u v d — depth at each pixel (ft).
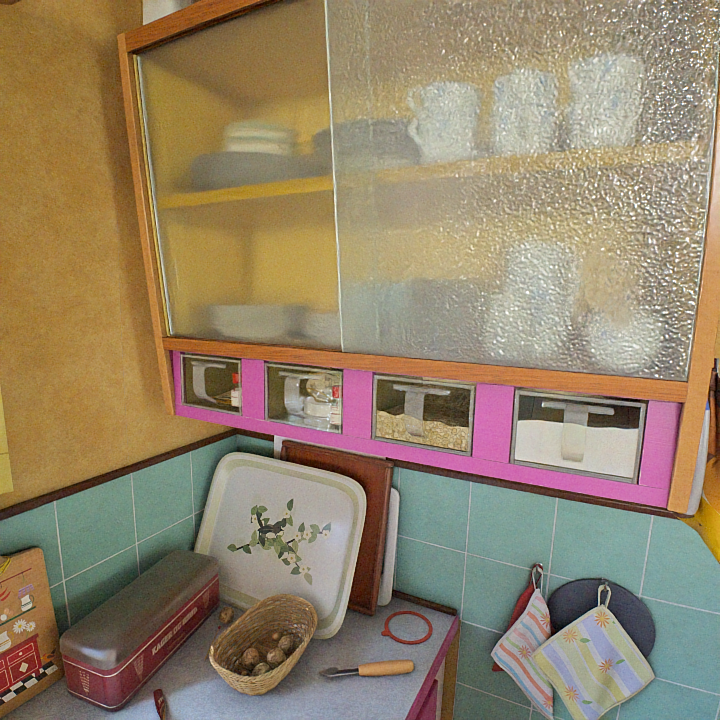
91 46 2.434
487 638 2.956
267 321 2.372
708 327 1.450
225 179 2.281
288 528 3.126
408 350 2.003
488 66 1.585
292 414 2.641
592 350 1.658
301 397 2.814
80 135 2.446
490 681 2.978
